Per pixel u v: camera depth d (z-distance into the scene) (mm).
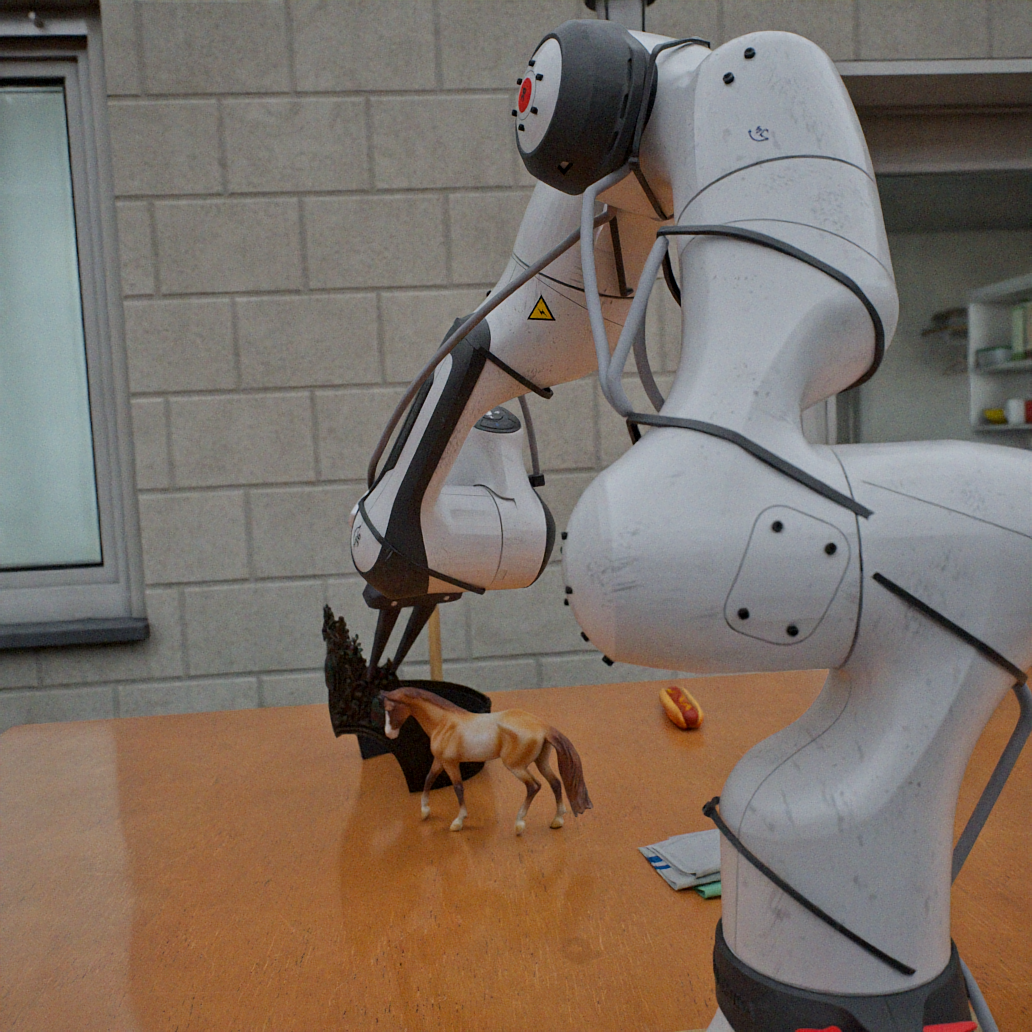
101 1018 730
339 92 2051
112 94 2014
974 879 884
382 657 2143
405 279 2090
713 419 461
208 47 2023
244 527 2099
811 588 436
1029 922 804
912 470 451
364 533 839
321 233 2069
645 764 1235
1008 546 435
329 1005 733
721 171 514
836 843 445
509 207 2097
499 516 869
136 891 941
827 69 534
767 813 464
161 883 957
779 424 459
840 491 444
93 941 848
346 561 2122
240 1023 715
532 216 746
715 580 435
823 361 485
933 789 448
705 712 1451
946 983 460
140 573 2132
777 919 462
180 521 2087
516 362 764
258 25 2029
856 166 510
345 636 1161
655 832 1022
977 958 754
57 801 1202
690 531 439
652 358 2146
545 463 2143
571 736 1366
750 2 2109
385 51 2053
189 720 1542
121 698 2103
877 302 486
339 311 2083
